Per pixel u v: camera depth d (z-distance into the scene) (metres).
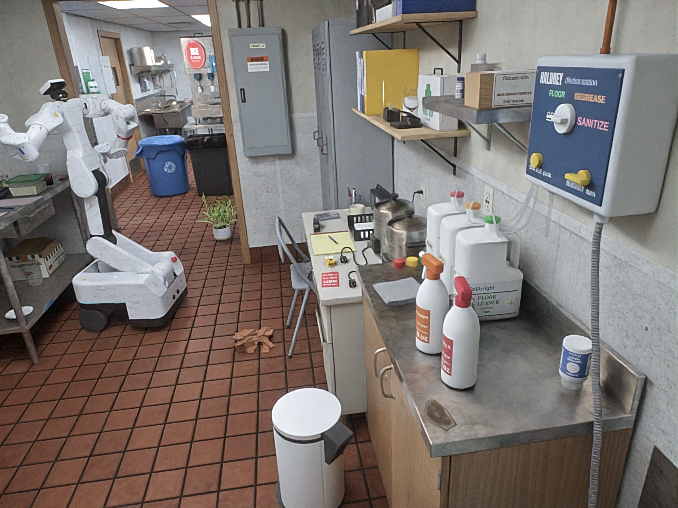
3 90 3.378
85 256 3.748
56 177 3.538
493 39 1.526
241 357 2.844
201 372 2.726
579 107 0.945
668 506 0.972
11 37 3.265
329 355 2.032
